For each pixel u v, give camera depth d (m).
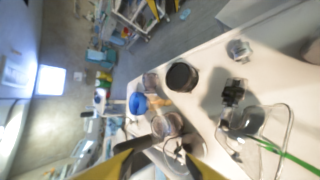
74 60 4.145
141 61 2.401
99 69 4.753
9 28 2.267
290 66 0.184
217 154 0.250
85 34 4.491
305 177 0.170
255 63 0.214
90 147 2.806
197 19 1.281
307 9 0.183
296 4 0.192
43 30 3.685
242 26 0.236
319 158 0.163
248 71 0.220
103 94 1.393
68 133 3.882
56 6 3.981
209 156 0.263
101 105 1.439
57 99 3.737
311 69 0.172
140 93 0.462
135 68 2.642
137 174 0.751
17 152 3.201
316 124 0.165
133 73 2.717
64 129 3.815
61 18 4.026
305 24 0.182
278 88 0.190
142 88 0.577
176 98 0.366
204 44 0.300
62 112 3.801
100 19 2.186
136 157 2.151
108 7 1.783
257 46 0.215
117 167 0.059
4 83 2.174
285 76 0.186
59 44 3.900
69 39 4.107
